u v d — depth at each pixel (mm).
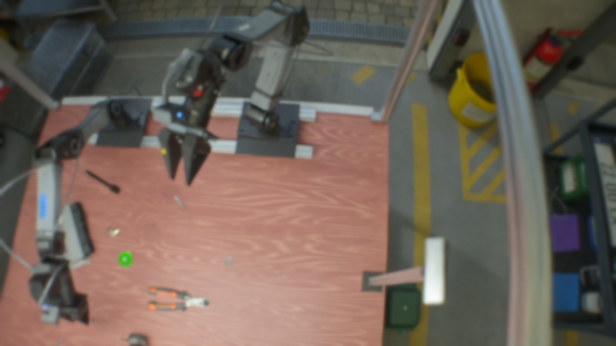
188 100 636
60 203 729
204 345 934
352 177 1094
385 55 2124
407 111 1995
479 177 1863
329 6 2265
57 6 2092
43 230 686
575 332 1554
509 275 1682
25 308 947
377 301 974
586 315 1430
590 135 1310
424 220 1790
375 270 1003
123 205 1070
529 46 1685
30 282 630
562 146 1925
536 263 275
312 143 1132
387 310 1453
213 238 1036
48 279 660
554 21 1455
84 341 922
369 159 1113
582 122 1307
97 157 1126
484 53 1765
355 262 1011
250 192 1082
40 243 684
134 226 1047
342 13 2244
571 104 2030
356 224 1047
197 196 1079
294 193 1080
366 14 2241
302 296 981
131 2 2348
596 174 1213
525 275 268
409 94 2032
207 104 644
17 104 1669
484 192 1834
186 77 566
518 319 270
